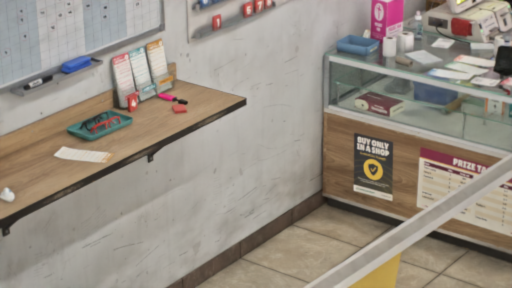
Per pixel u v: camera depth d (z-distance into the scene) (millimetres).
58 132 4455
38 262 4562
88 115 4564
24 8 4185
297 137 5794
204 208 5326
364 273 157
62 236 4634
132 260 5008
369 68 5648
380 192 5843
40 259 4567
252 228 5667
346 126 5836
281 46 5509
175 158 5078
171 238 5185
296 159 5833
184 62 4977
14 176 4121
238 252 5602
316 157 5975
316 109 5872
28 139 4344
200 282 5415
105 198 4781
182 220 5218
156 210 5058
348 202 5980
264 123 5544
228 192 5444
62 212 4602
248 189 5565
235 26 5197
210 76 5138
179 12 4877
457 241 5708
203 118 4565
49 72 4346
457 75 5486
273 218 5792
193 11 4932
